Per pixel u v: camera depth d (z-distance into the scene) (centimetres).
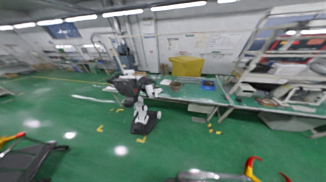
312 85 120.7
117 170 120.7
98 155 137.5
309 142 143.9
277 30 87.7
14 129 185.1
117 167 123.6
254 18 249.8
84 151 143.2
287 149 136.1
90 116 210.5
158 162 127.1
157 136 161.4
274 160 124.7
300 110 117.1
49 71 567.3
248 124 177.1
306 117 127.7
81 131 175.7
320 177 108.4
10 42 494.0
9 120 207.8
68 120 201.8
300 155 128.8
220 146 143.0
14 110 239.1
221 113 205.1
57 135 169.7
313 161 122.2
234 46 306.1
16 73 527.4
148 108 228.4
